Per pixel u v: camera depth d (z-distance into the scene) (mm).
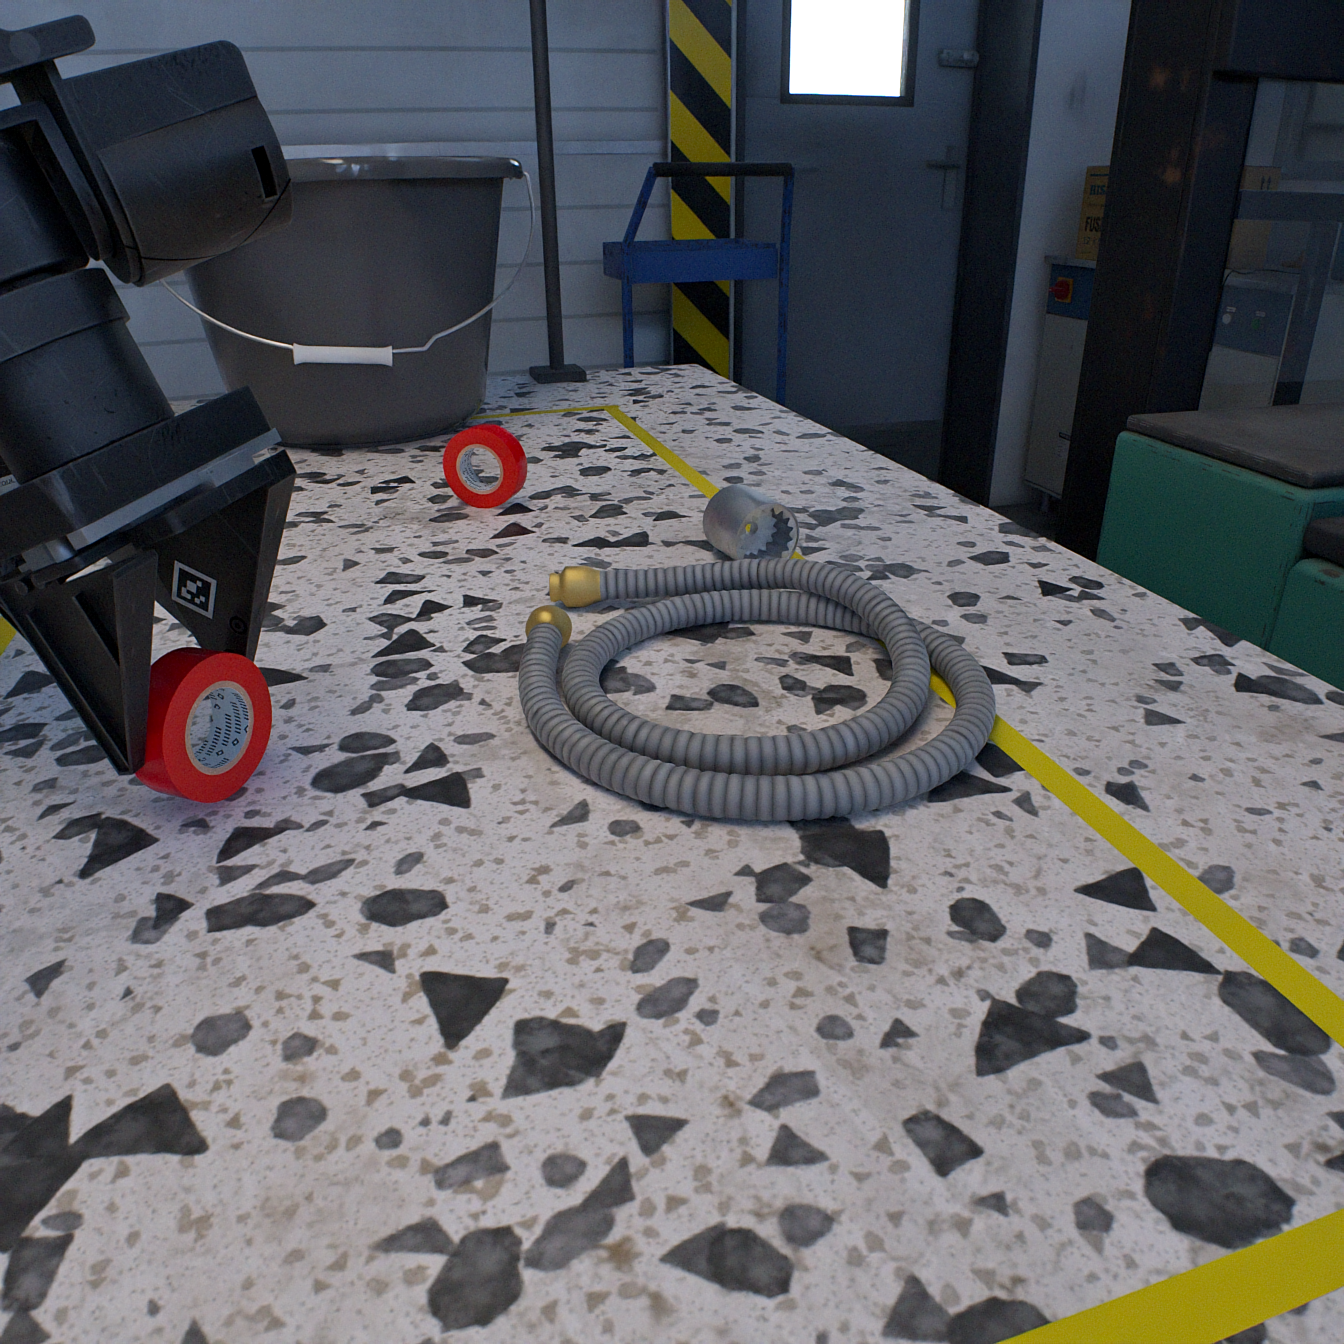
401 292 857
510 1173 247
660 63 2355
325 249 814
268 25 2085
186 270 872
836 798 376
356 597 595
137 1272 222
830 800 375
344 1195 241
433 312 885
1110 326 817
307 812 392
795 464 857
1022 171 2858
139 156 309
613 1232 233
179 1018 294
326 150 2167
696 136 2354
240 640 409
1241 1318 209
